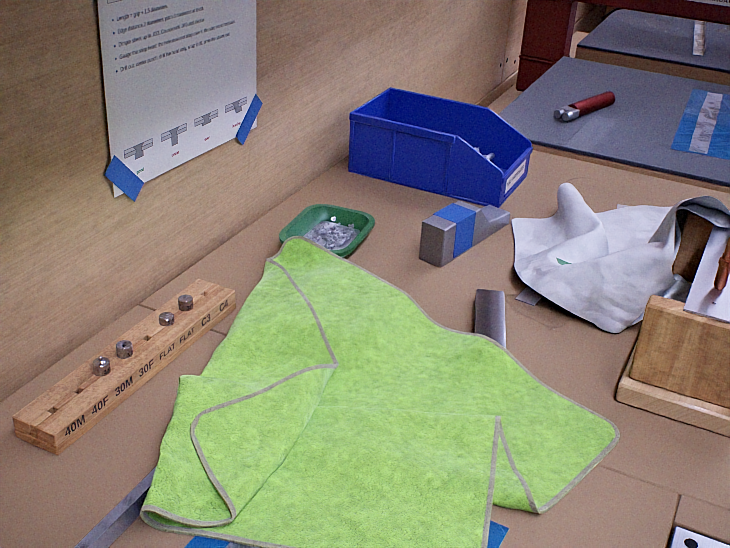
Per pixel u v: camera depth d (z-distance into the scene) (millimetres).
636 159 1161
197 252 871
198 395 626
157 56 733
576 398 696
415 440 631
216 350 709
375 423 639
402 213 963
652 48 1626
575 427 662
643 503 600
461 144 967
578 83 1427
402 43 1186
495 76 1605
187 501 568
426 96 1074
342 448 615
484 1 1441
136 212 767
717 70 1538
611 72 1487
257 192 945
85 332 748
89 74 670
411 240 910
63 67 644
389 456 611
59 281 702
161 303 786
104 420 648
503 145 1056
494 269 866
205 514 566
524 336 768
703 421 666
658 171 1144
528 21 1579
